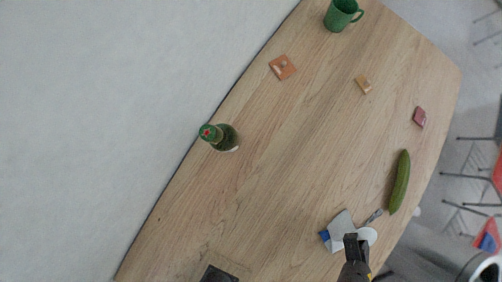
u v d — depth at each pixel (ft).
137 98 0.649
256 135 1.547
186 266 1.428
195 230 1.464
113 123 0.597
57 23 0.259
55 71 0.312
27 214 0.370
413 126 1.557
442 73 1.621
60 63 0.314
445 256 1.904
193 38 0.735
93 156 0.576
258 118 1.561
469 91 4.202
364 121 1.560
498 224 3.735
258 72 1.602
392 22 1.677
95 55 0.392
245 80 1.595
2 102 0.222
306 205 1.488
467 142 4.034
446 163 3.975
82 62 0.368
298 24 1.656
